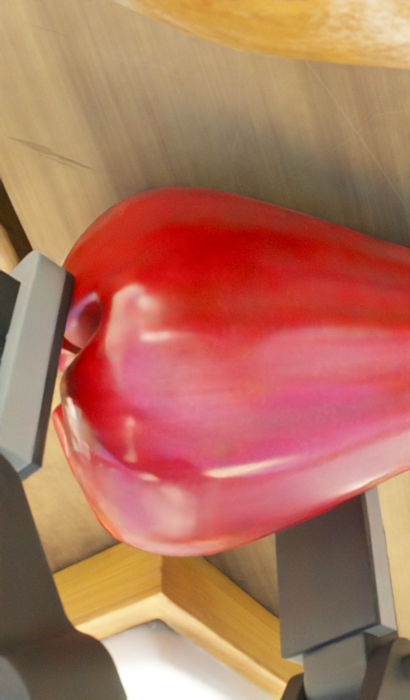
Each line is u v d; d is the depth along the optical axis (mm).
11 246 155
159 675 161
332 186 142
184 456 102
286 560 148
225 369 101
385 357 113
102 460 106
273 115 134
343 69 128
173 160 141
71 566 210
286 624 139
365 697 114
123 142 139
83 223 149
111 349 102
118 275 106
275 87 131
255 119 135
